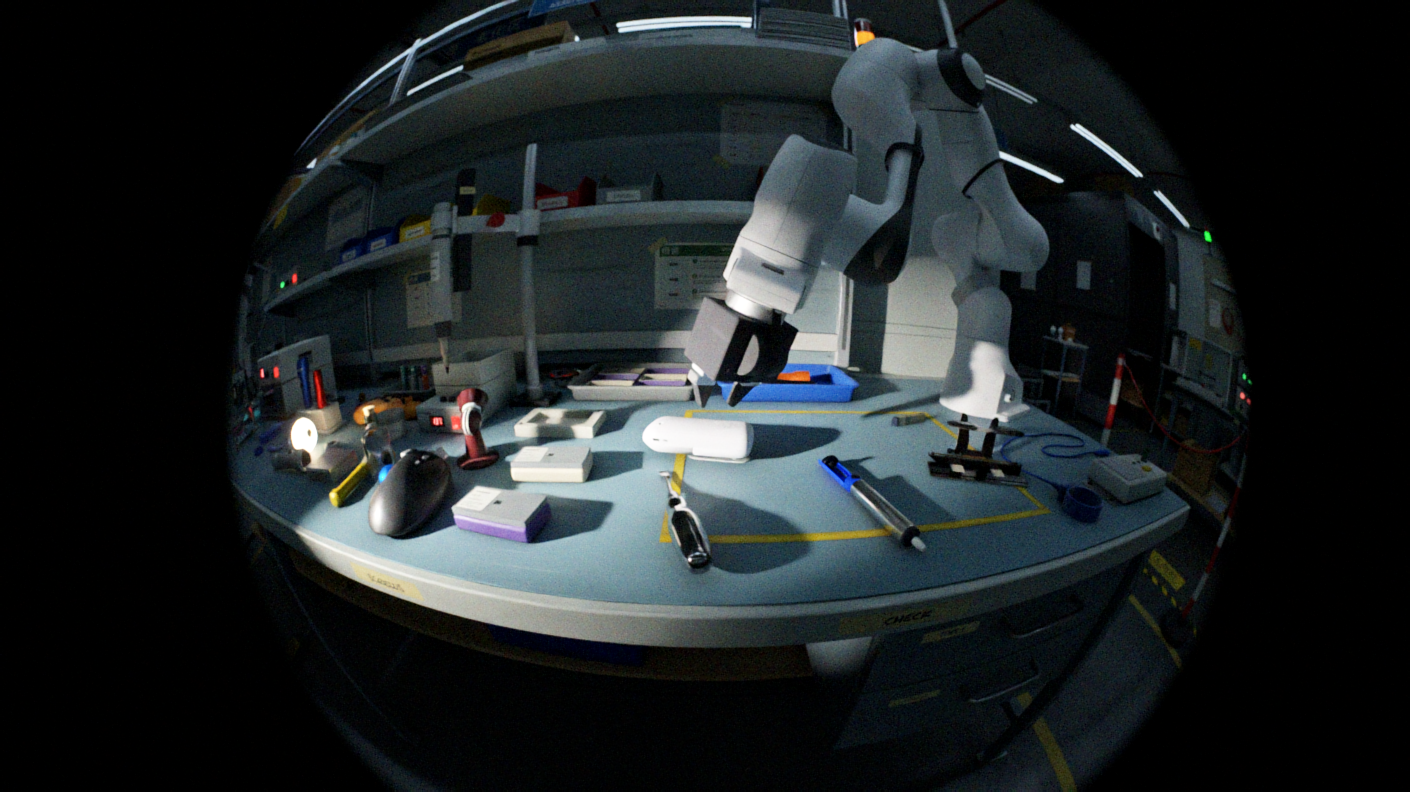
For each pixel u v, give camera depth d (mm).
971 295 649
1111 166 2726
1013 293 4337
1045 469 464
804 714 848
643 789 613
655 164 781
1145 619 809
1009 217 537
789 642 274
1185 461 1376
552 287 858
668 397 708
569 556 307
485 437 531
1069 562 280
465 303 849
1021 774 500
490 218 499
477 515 310
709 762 706
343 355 830
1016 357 4401
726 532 355
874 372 1073
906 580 288
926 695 417
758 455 513
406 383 723
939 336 1048
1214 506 1000
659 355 925
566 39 829
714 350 407
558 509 373
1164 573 981
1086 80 1134
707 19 1464
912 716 437
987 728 694
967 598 274
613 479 440
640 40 488
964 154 527
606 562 305
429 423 530
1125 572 403
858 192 916
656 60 553
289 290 577
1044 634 407
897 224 401
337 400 648
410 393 654
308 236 682
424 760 474
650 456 501
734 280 336
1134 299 3290
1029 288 3993
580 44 526
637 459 491
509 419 607
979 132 488
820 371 876
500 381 648
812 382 755
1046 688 512
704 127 759
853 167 339
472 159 727
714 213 690
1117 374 1275
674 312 896
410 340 863
